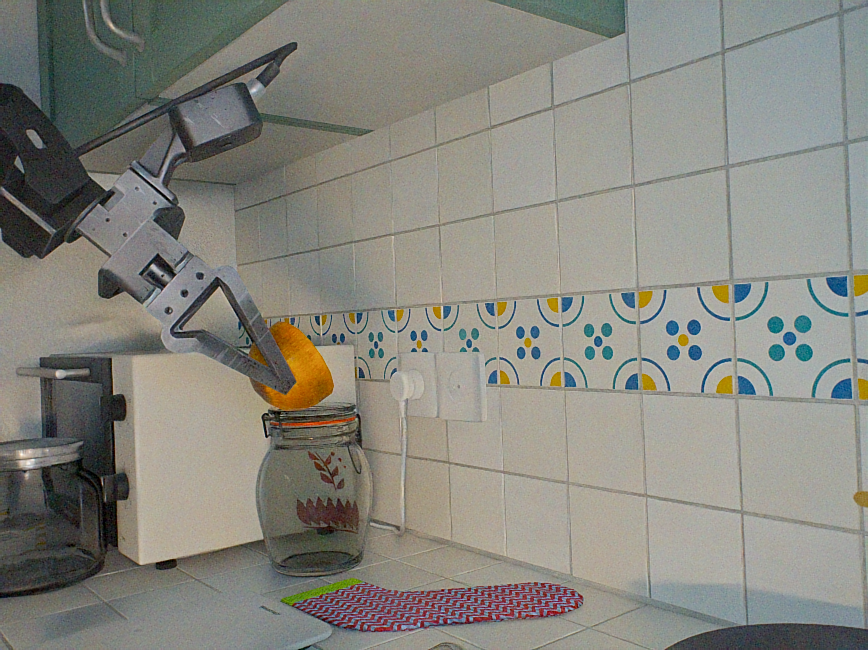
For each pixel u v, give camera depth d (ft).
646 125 2.489
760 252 2.206
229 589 2.821
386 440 3.639
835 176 2.044
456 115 3.197
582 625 2.366
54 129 1.424
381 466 3.675
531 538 2.929
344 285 3.885
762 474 2.219
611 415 2.625
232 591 2.610
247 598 2.534
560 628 2.340
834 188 2.047
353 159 3.793
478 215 3.112
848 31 2.012
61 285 4.253
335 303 3.954
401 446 3.560
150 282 1.393
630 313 2.554
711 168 2.322
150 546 2.983
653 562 2.510
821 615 2.102
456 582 2.801
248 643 2.163
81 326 4.310
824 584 2.093
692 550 2.399
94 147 1.525
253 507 3.244
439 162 3.290
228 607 2.457
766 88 2.182
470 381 3.128
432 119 3.319
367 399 3.753
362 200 3.742
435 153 3.310
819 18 2.073
